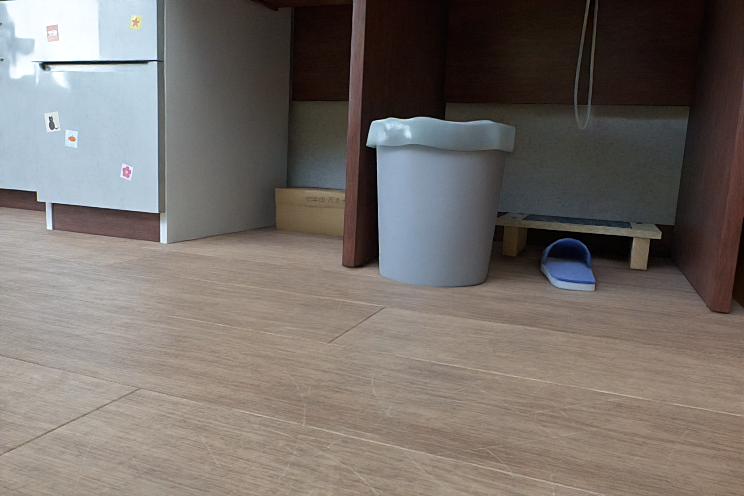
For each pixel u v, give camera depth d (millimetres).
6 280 878
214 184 1418
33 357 572
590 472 408
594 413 507
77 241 1255
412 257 982
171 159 1268
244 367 573
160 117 1227
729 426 494
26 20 1614
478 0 1494
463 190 948
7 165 1713
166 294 842
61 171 1334
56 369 545
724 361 666
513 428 470
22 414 452
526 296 945
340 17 1632
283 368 576
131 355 591
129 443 416
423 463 409
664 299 973
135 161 1254
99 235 1352
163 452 406
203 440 426
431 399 519
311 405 494
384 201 1009
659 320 834
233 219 1507
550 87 1459
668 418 504
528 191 1558
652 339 738
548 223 1295
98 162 1291
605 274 1177
